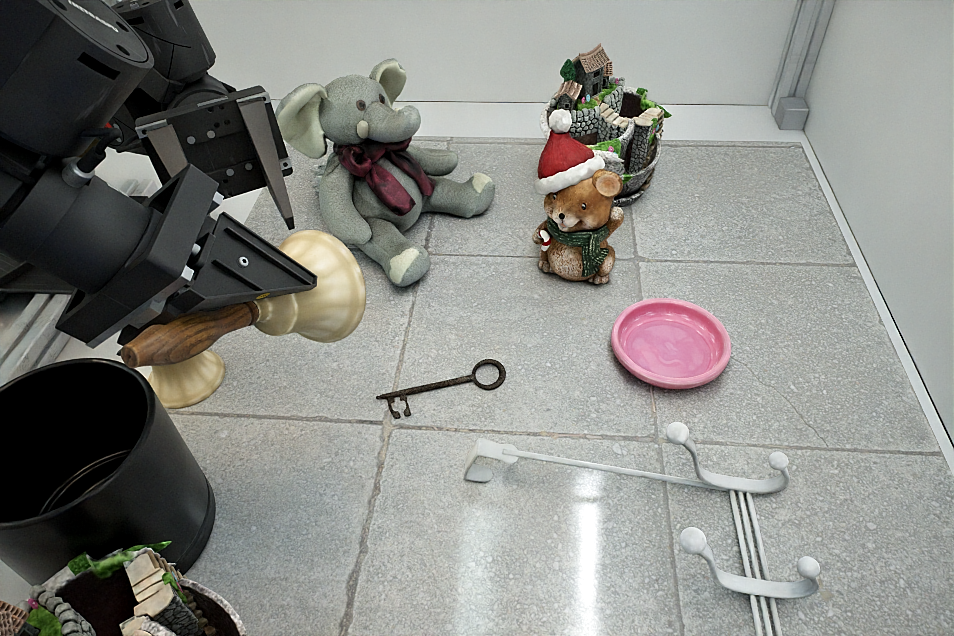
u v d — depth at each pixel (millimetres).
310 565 590
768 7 1013
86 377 568
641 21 1042
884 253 801
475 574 580
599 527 607
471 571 582
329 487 644
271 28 1095
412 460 662
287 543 605
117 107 324
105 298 357
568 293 820
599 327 779
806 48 1021
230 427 696
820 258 851
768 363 734
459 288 832
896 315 769
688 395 707
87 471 626
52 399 571
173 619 501
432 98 1160
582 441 671
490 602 563
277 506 631
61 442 599
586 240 772
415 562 589
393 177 845
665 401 703
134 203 366
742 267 843
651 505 621
